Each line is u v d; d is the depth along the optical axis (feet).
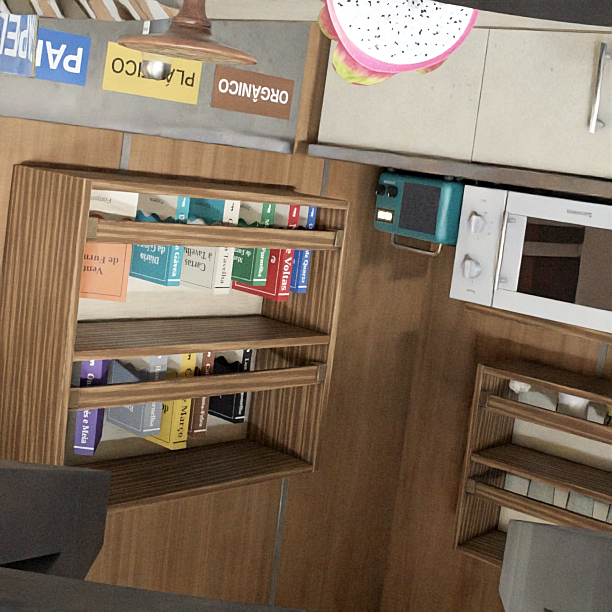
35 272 5.733
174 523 7.336
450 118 7.078
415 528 9.370
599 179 6.452
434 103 7.163
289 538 8.387
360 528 9.152
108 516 6.837
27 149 5.994
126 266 6.104
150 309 6.881
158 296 6.923
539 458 8.376
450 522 9.145
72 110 6.157
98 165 6.422
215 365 7.112
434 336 9.346
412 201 7.940
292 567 8.466
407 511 9.433
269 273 7.163
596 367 8.365
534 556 0.409
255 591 8.134
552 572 0.387
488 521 8.672
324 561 8.800
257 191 6.822
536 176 6.545
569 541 0.376
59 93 6.066
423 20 1.927
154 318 6.919
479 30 6.968
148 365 6.333
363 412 8.956
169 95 6.738
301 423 7.450
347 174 8.356
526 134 6.715
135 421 6.390
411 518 9.402
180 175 6.971
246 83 7.273
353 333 8.695
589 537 0.359
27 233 5.798
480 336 9.054
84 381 5.930
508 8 1.230
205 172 7.148
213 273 6.661
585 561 0.358
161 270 6.384
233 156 7.338
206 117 7.024
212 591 7.736
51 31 5.956
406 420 9.488
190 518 7.458
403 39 1.929
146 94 6.587
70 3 3.321
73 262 5.517
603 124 6.368
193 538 7.507
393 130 7.366
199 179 7.112
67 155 6.227
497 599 8.813
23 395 5.766
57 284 5.599
